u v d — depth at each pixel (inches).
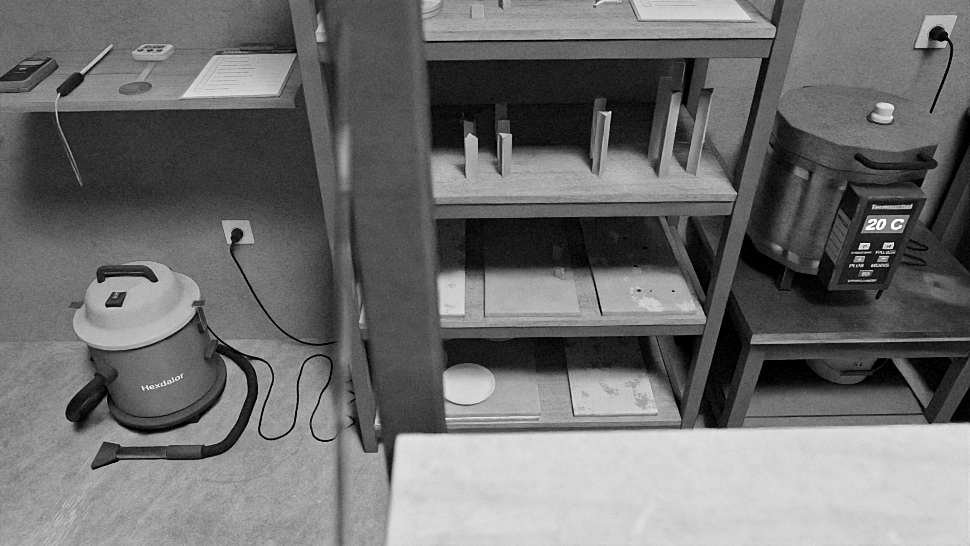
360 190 9.83
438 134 69.54
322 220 84.34
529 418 77.26
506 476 11.41
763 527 10.62
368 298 11.00
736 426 75.08
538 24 52.28
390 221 10.15
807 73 74.02
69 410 74.84
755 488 11.18
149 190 81.53
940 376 89.10
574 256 77.01
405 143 9.40
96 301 73.44
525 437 12.06
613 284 71.91
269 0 68.83
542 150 66.61
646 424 77.75
